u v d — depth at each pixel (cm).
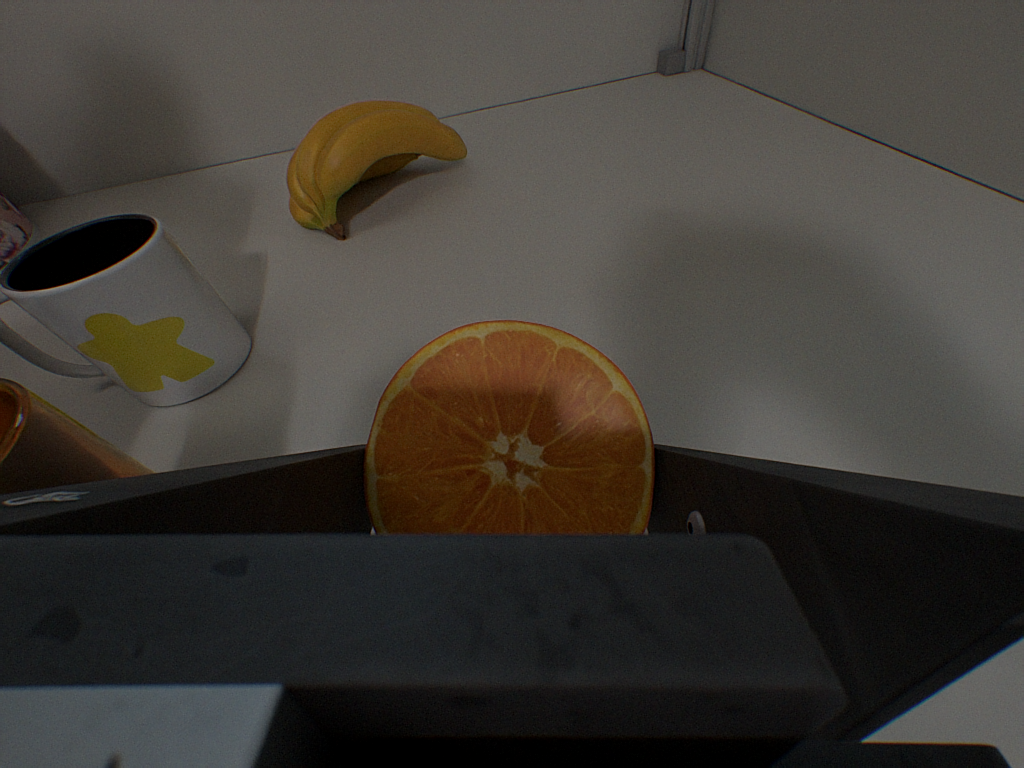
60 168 54.3
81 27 46.5
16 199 55.3
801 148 44.4
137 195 54.3
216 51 50.6
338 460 9.1
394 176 50.3
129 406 29.6
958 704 15.4
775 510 5.7
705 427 23.9
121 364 25.9
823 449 22.3
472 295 33.9
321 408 27.7
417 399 10.7
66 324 23.4
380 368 29.5
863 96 43.7
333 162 36.4
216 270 40.4
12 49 46.4
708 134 49.0
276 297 36.5
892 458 21.6
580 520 10.2
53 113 50.6
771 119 49.8
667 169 44.4
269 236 43.7
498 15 55.5
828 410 23.8
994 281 29.0
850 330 27.4
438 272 36.5
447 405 10.6
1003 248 31.1
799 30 48.3
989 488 20.2
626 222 38.6
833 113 47.1
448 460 10.5
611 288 32.7
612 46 61.5
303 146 37.9
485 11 54.8
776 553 5.7
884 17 40.2
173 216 49.1
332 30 52.1
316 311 34.6
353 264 38.6
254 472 6.1
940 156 38.9
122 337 24.7
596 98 60.7
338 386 28.8
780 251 33.5
